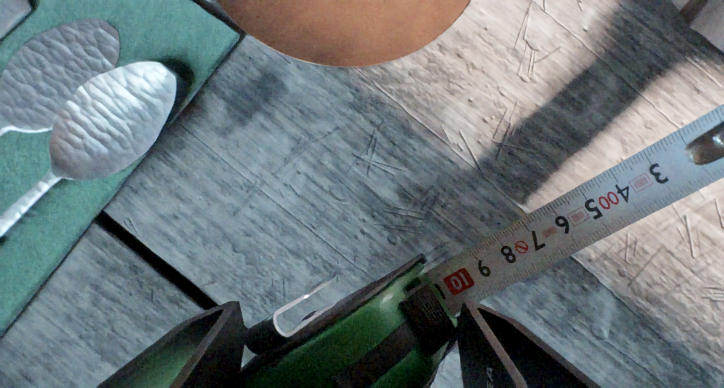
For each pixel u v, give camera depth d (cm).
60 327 20.1
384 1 22.8
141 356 9.6
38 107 20.5
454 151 22.3
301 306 20.9
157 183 21.1
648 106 23.4
